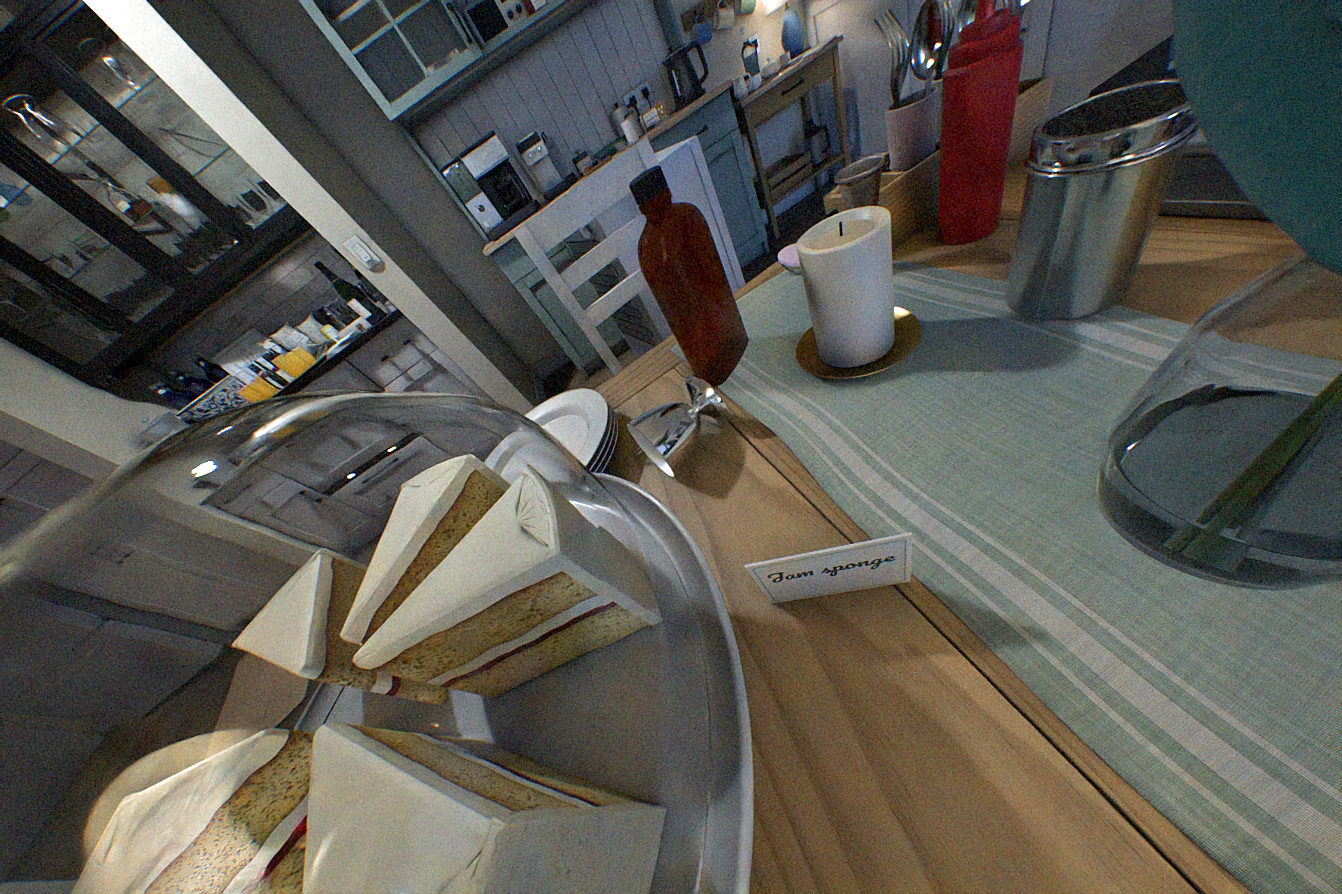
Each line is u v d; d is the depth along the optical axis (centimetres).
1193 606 15.0
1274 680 12.8
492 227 173.3
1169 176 19.5
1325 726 11.6
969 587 19.2
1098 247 22.3
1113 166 19.3
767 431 33.6
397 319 167.4
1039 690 15.7
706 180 135.5
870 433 28.3
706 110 177.3
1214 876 11.0
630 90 195.6
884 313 29.5
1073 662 15.7
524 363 256.2
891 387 30.2
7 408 129.5
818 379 34.7
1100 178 20.0
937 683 17.5
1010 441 23.1
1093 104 21.1
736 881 8.8
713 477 33.0
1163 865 11.6
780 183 238.2
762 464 31.4
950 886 13.5
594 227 128.2
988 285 32.3
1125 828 12.5
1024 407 24.0
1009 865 13.2
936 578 20.2
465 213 188.0
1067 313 25.8
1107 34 119.6
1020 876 12.9
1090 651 15.7
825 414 31.5
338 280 153.2
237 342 182.4
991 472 22.4
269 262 179.9
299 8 143.0
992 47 27.1
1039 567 18.4
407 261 166.3
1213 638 14.2
